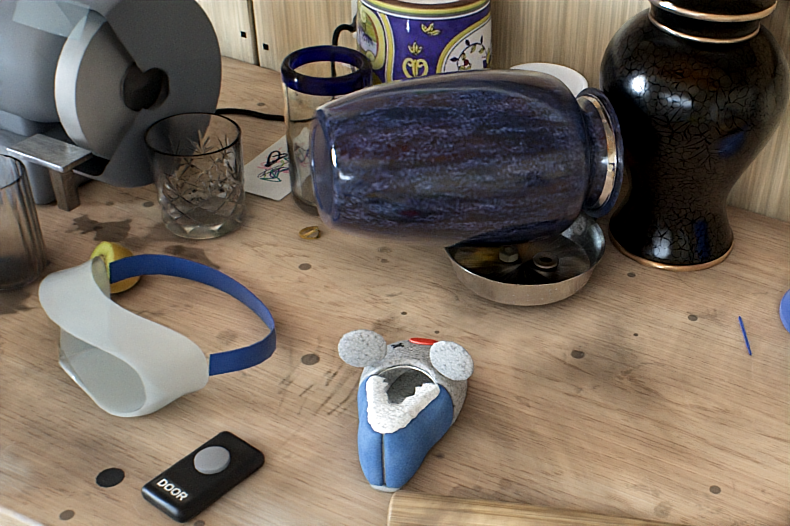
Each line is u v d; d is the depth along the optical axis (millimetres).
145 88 951
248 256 965
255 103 1203
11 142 981
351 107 831
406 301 934
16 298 885
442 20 980
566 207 895
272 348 843
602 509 760
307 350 868
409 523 708
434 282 961
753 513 771
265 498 737
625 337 923
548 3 1087
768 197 1106
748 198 1116
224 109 1172
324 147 841
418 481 764
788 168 1079
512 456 793
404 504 713
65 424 775
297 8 1217
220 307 902
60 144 900
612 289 979
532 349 897
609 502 766
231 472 736
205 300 907
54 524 701
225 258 959
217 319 888
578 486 775
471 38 1009
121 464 749
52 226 972
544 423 826
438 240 877
